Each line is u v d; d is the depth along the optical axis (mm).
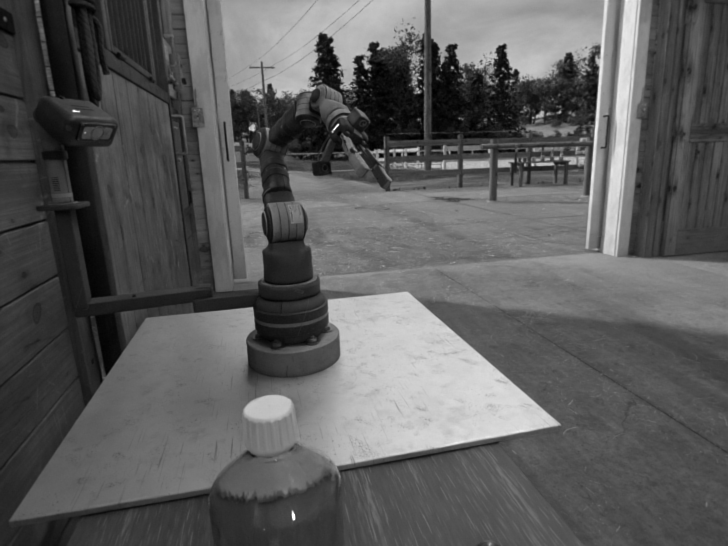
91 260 1159
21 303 923
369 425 633
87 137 658
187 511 500
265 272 797
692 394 1734
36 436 934
